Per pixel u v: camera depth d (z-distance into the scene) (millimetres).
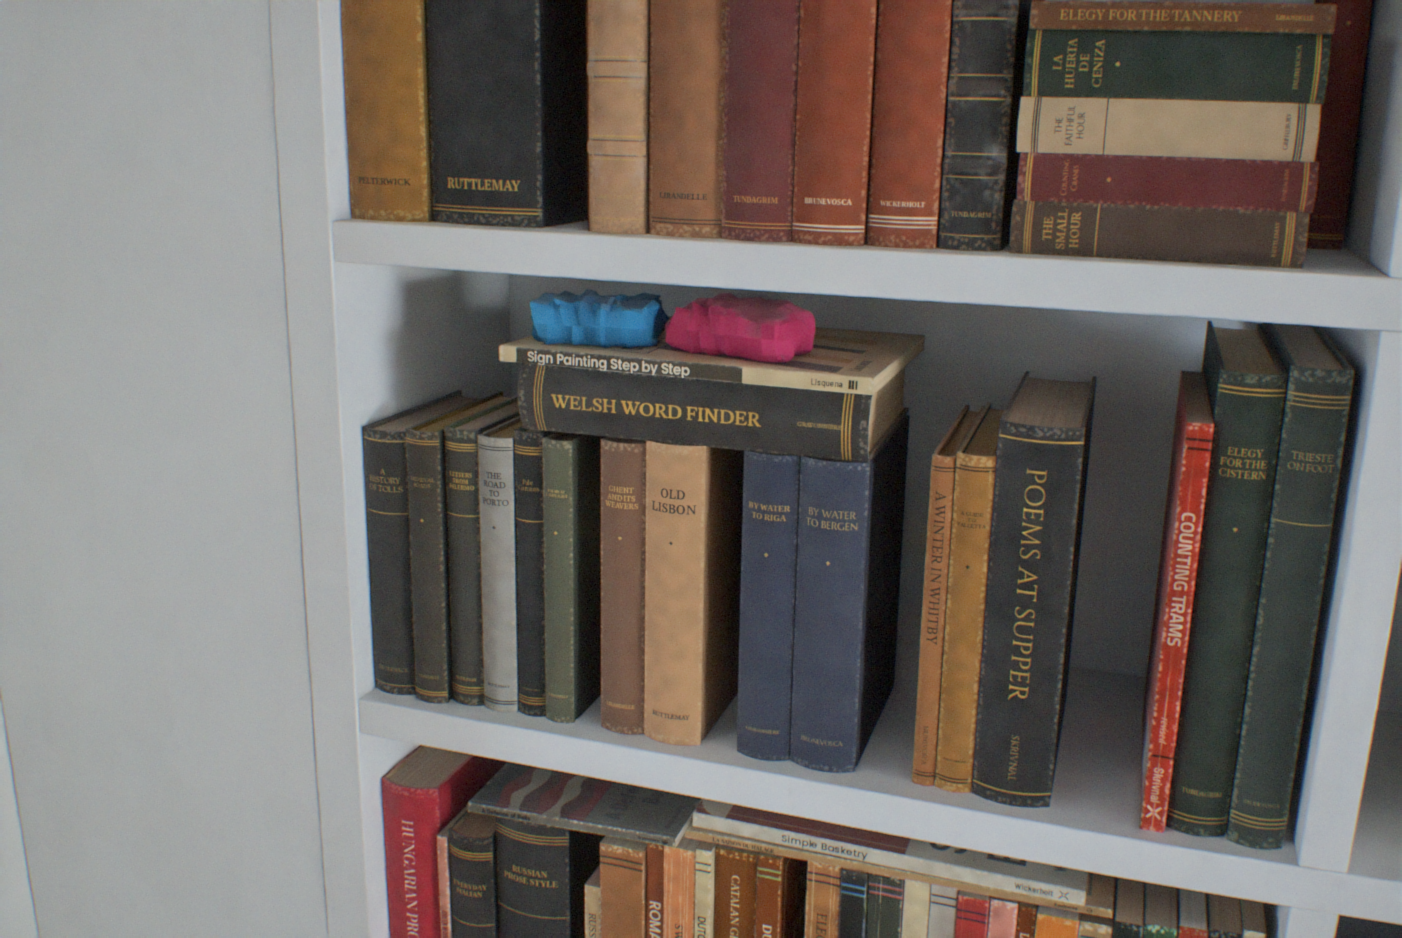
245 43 755
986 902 749
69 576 898
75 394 858
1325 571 694
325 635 837
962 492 702
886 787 748
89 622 902
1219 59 610
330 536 818
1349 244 722
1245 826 692
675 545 759
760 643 758
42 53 803
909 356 793
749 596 755
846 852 773
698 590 767
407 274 851
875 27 666
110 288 828
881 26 662
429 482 802
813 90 673
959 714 732
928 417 911
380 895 895
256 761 883
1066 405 743
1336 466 638
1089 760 786
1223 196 625
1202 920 724
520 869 856
